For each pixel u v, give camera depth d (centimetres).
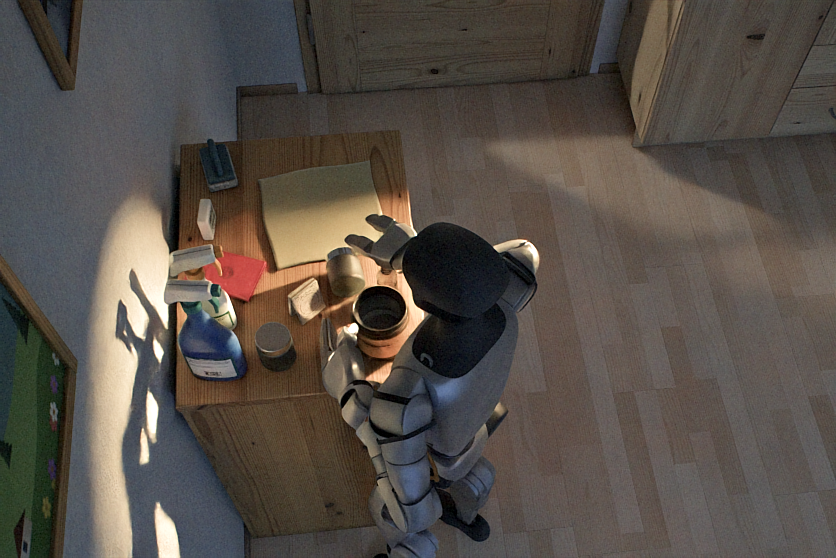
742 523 236.5
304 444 181.5
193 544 169.6
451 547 231.1
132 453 135.0
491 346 127.5
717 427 249.1
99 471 118.9
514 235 276.9
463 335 123.2
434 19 278.0
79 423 112.9
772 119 281.3
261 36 279.3
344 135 187.3
